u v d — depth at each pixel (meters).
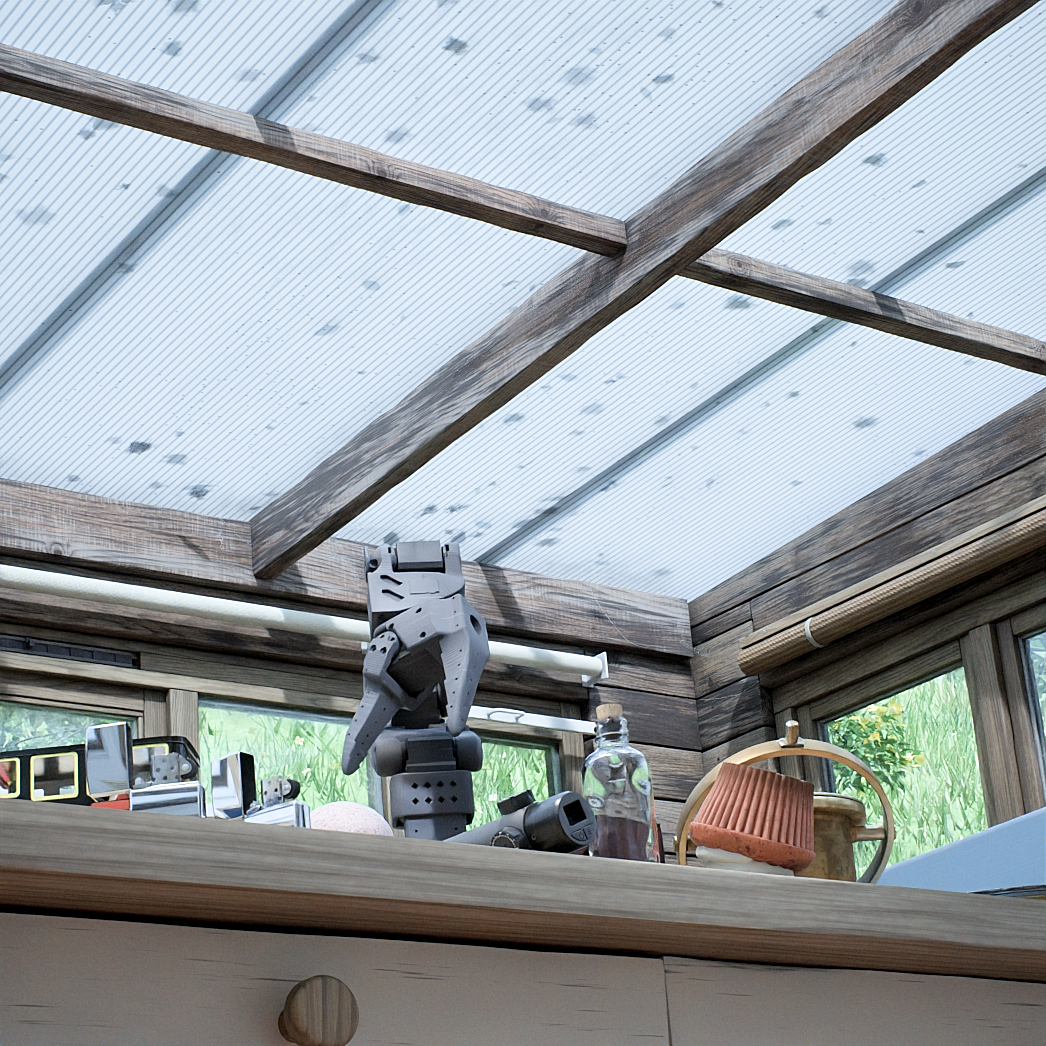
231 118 3.583
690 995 1.436
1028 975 1.596
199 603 4.673
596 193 3.929
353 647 4.934
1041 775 4.682
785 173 3.714
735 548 5.278
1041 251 4.270
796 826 1.456
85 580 4.545
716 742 5.364
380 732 1.569
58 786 1.448
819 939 1.436
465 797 1.597
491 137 3.749
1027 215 4.153
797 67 3.678
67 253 3.902
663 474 4.901
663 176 3.907
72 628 4.593
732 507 5.084
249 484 4.721
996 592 4.808
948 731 18.211
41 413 4.367
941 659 4.920
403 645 1.570
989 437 4.844
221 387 4.360
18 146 3.623
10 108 3.536
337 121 3.662
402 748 1.616
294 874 1.227
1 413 4.350
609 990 1.396
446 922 1.315
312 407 4.469
